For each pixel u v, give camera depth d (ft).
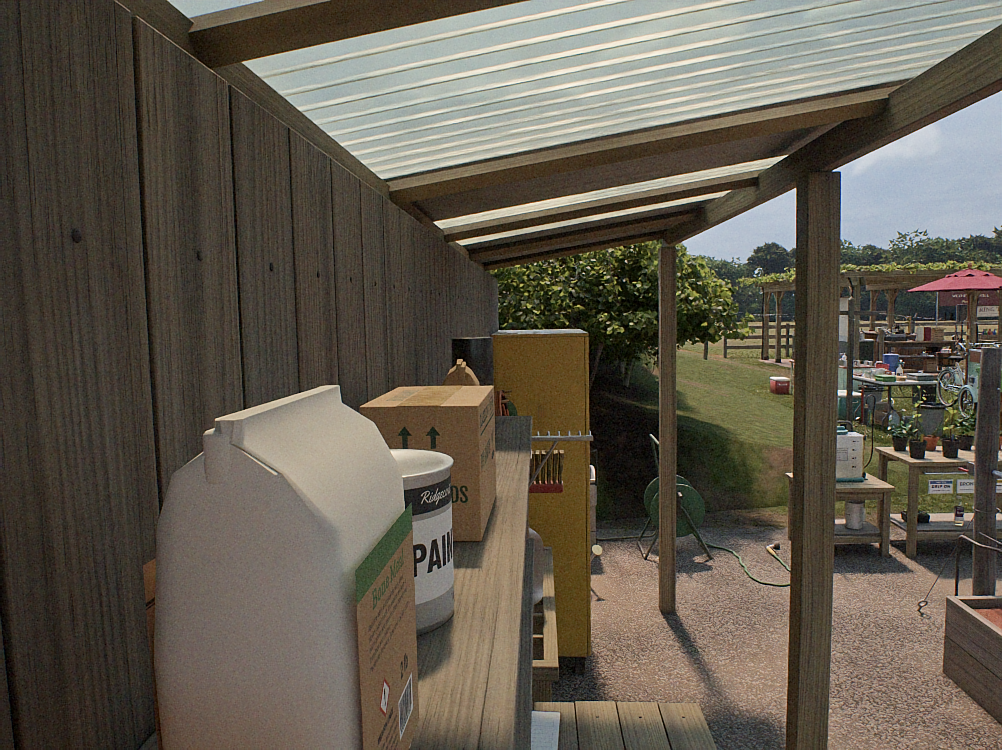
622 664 12.106
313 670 0.909
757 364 73.087
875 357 68.837
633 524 20.047
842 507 20.958
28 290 1.089
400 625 1.176
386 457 1.252
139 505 1.388
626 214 10.289
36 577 1.094
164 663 0.933
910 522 16.651
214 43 2.158
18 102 1.068
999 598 11.224
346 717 0.943
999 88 3.758
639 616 13.997
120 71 1.340
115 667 1.294
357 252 3.127
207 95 1.704
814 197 6.113
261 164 2.041
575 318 22.400
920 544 17.679
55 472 1.145
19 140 1.071
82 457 1.215
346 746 0.945
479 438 2.519
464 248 10.239
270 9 2.129
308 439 1.046
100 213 1.276
